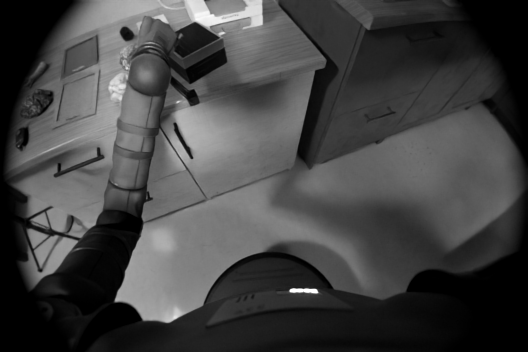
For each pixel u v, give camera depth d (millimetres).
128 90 360
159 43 429
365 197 1276
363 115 987
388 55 699
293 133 968
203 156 858
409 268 1109
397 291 1064
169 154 771
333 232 1192
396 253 1143
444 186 1306
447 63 869
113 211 434
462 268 1100
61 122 543
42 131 539
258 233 1188
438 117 1398
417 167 1360
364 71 728
